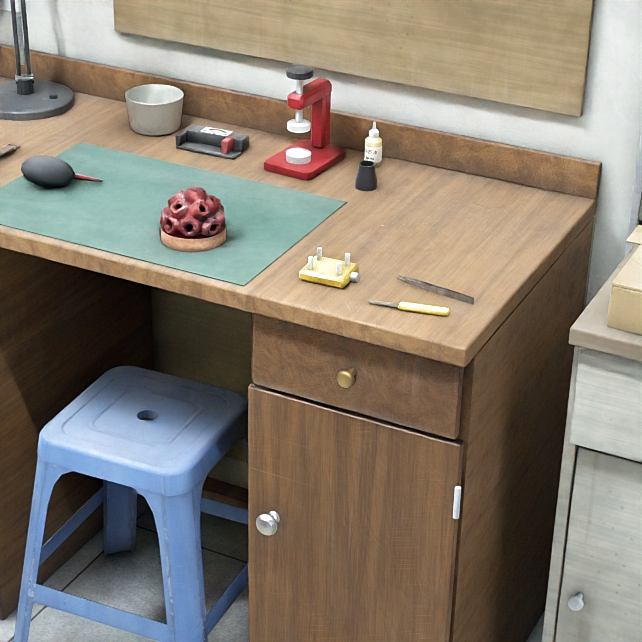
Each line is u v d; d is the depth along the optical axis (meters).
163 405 2.534
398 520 2.201
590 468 2.184
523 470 2.421
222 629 2.727
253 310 2.137
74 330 2.723
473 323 2.066
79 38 2.784
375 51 2.504
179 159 2.547
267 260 2.217
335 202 2.402
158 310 2.951
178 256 2.222
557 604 2.313
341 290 2.143
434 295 2.136
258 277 2.173
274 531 2.283
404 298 2.126
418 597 2.246
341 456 2.199
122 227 2.304
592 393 2.107
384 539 2.228
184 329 2.942
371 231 2.316
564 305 2.413
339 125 2.591
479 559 2.306
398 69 2.498
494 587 2.426
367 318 2.072
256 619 2.418
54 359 2.687
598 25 2.333
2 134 2.626
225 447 2.478
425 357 2.040
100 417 2.498
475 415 2.112
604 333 2.049
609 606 2.272
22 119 2.684
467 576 2.267
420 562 2.216
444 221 2.353
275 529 2.282
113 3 2.698
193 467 2.385
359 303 2.110
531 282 2.211
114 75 2.760
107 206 2.370
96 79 2.782
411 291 2.145
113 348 2.860
